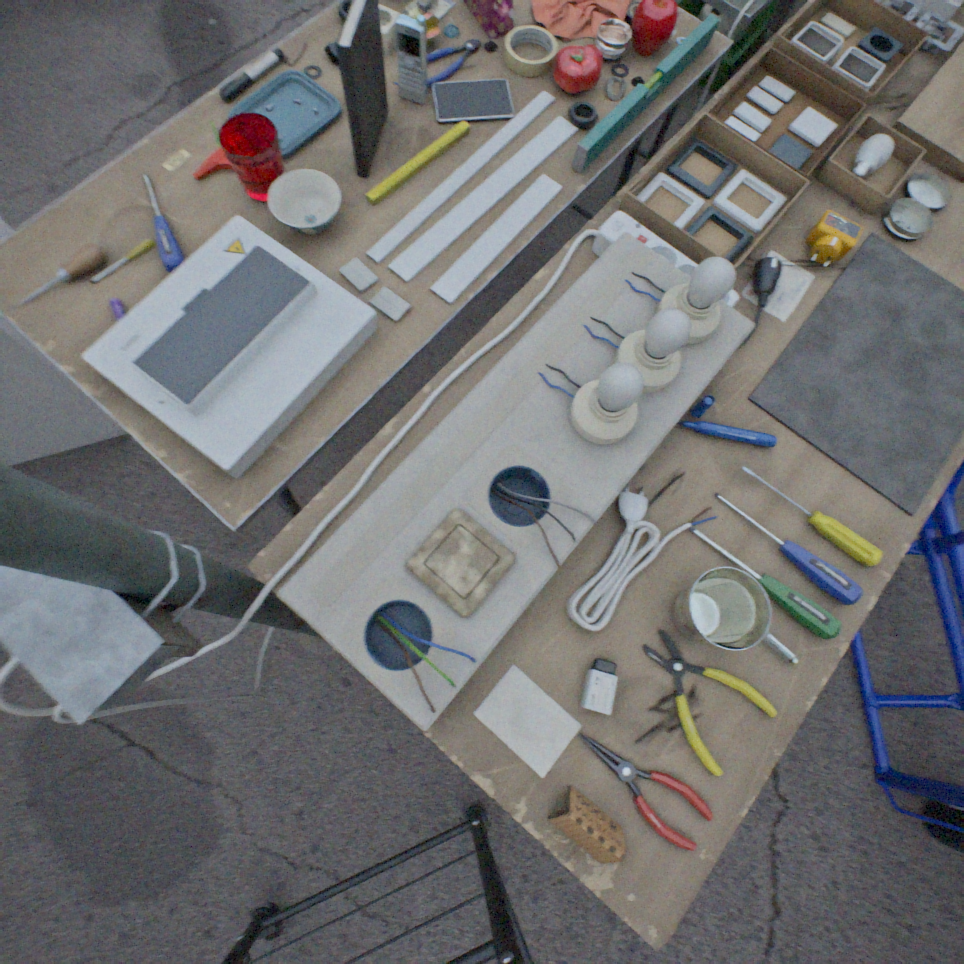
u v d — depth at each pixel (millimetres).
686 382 702
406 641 594
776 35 1028
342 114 1009
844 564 751
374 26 848
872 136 919
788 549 735
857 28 1039
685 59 1053
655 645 707
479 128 1017
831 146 911
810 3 990
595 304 726
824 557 752
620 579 716
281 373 816
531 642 699
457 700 675
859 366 834
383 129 1004
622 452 670
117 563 480
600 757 661
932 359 845
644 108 1047
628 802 654
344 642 591
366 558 617
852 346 844
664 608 720
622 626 711
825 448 793
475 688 680
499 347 814
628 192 855
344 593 606
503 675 686
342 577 610
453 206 965
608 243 837
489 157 993
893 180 940
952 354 849
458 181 974
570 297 728
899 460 794
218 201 941
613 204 899
